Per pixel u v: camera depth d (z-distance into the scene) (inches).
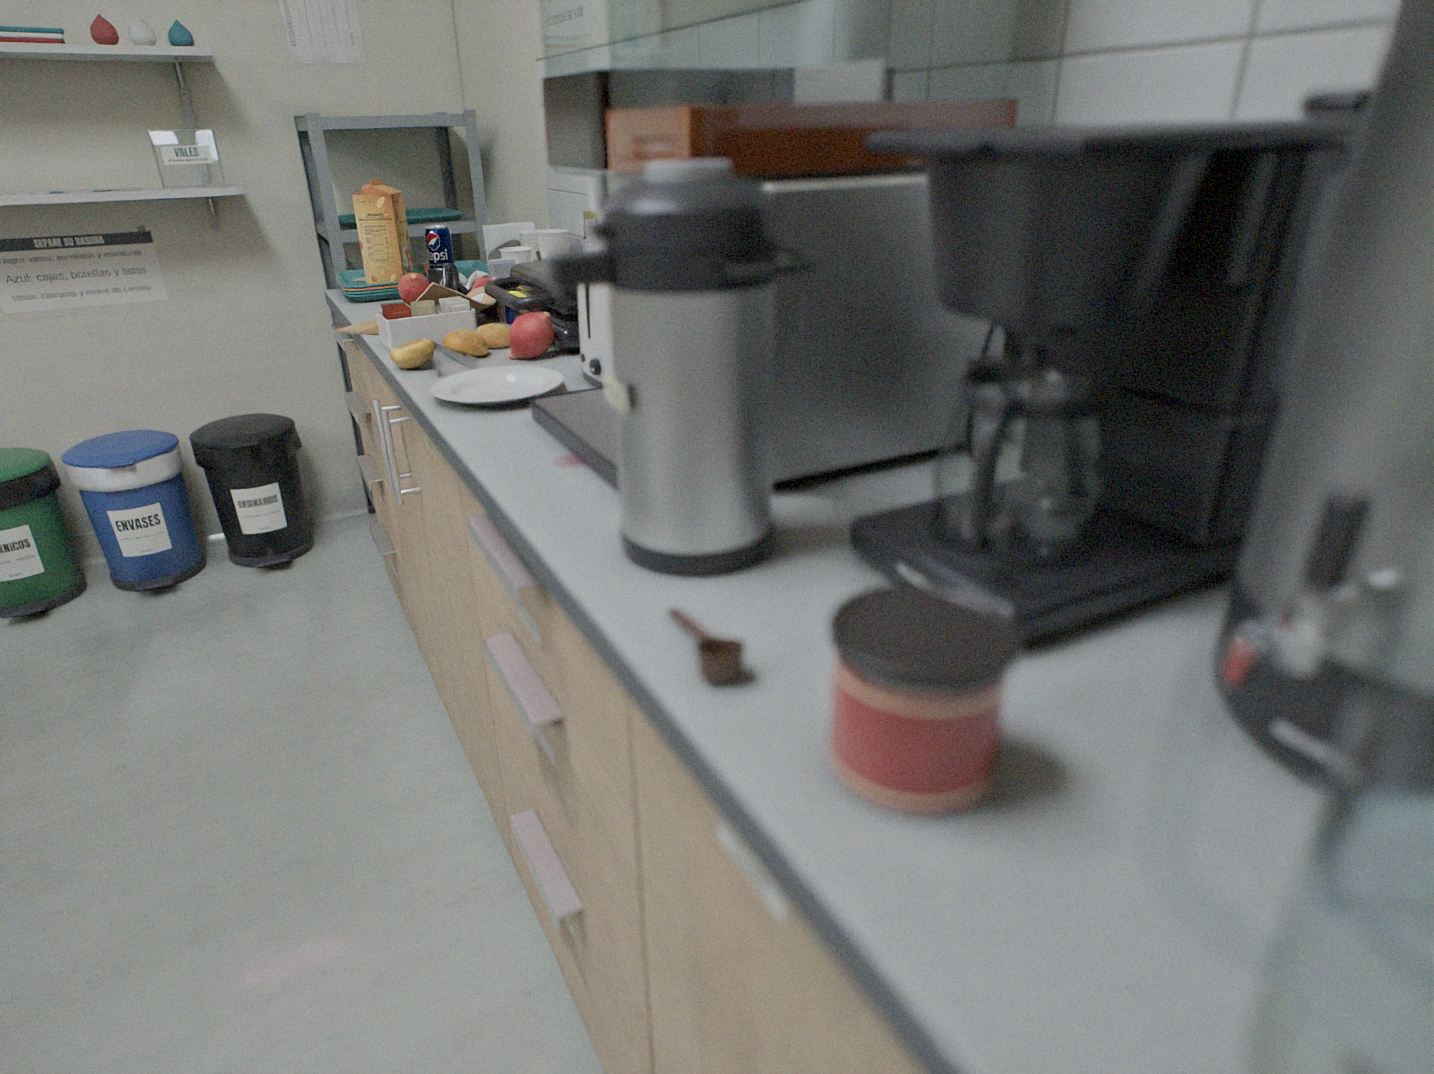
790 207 32.17
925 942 16.70
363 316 74.55
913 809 19.49
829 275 33.94
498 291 61.49
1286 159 23.02
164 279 108.29
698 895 27.44
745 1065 26.88
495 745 56.83
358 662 92.72
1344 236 18.07
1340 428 18.11
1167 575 27.08
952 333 37.65
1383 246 16.90
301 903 63.84
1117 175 21.25
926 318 36.75
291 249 113.11
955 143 22.08
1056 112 36.50
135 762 78.75
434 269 76.08
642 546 30.53
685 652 26.09
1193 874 18.01
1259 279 24.24
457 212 110.45
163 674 91.55
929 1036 15.23
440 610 66.69
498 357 59.89
